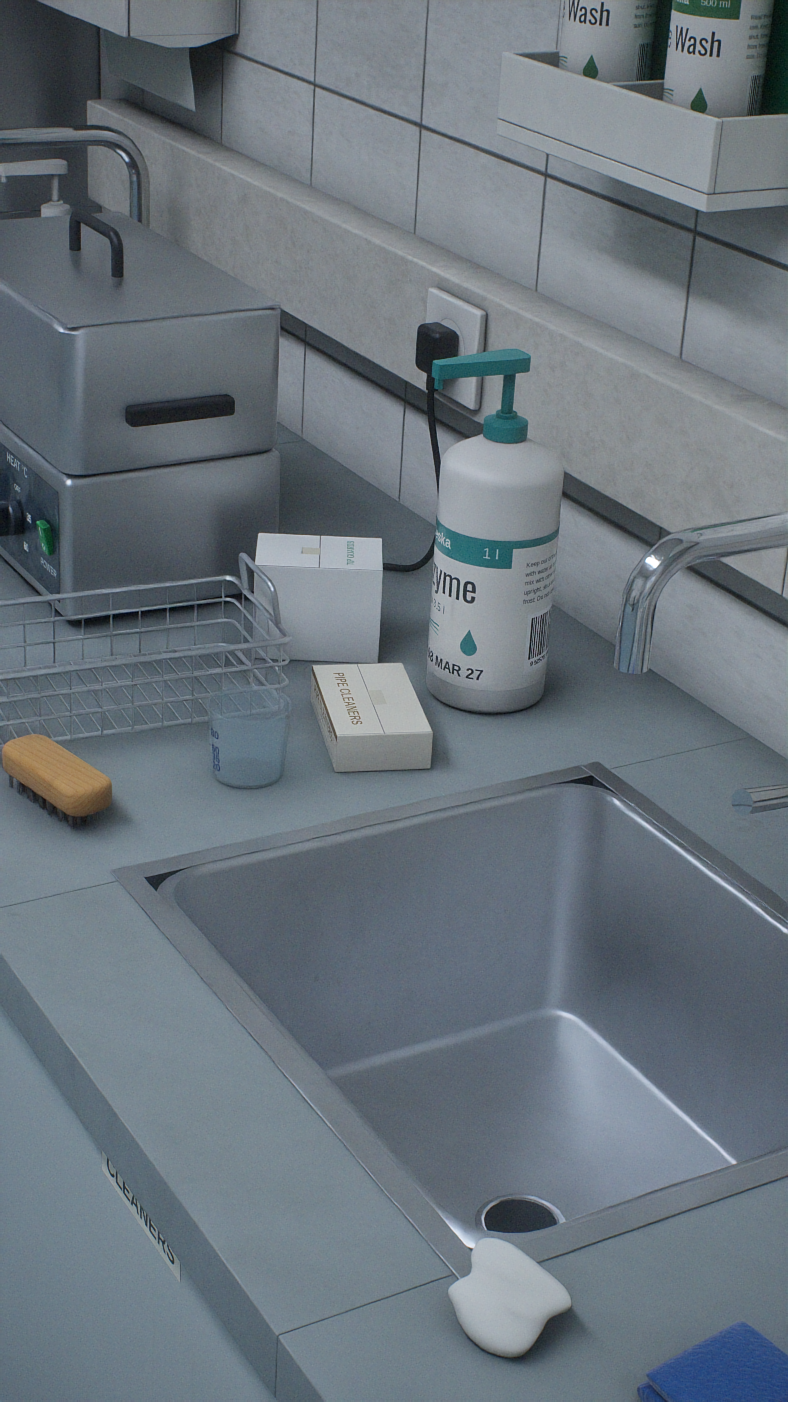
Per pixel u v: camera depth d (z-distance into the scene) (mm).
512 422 1585
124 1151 1180
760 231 1534
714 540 1241
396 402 2030
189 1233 1113
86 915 1362
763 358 1555
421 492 2018
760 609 1608
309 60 2061
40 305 1683
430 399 1833
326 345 2131
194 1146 1158
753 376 1568
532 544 1595
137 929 1350
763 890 1432
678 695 1701
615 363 1635
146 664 1701
